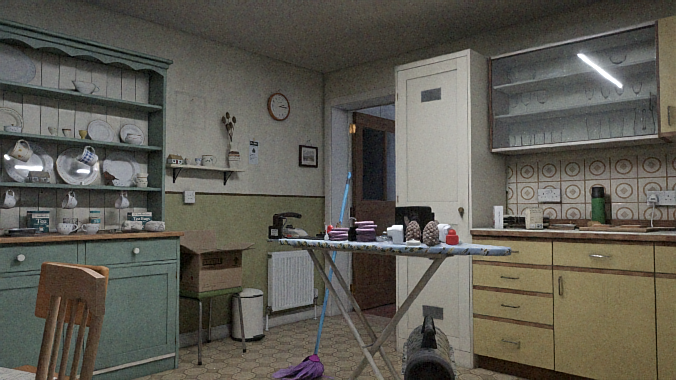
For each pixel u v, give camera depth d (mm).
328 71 4871
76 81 3025
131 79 3433
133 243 2995
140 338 3019
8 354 2507
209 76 3940
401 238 1955
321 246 2149
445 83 3375
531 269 2921
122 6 3323
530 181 3511
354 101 4630
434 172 3413
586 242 2723
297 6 3324
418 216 2028
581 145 3079
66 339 1182
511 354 2987
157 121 3428
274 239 2493
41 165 2983
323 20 3568
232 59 4110
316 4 3292
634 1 3112
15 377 1553
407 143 3570
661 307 2482
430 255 1883
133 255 2993
